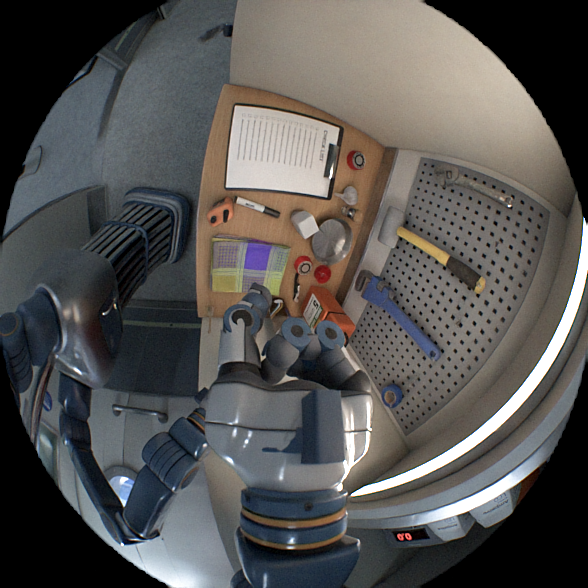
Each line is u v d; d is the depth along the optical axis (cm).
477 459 6.0
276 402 8.1
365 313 58.9
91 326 25.1
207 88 65.4
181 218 96.2
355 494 19.4
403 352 43.6
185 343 112.6
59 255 19.7
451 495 5.2
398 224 41.1
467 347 26.6
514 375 11.1
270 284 60.1
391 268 49.1
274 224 51.2
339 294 72.3
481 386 21.7
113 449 37.6
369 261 58.7
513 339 16.4
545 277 9.1
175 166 89.5
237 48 12.2
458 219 28.6
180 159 88.3
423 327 38.4
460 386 26.4
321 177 47.1
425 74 8.7
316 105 33.7
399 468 25.3
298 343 11.0
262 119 33.6
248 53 14.0
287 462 6.0
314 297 63.2
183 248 116.4
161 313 125.2
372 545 12.6
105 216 77.8
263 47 12.5
